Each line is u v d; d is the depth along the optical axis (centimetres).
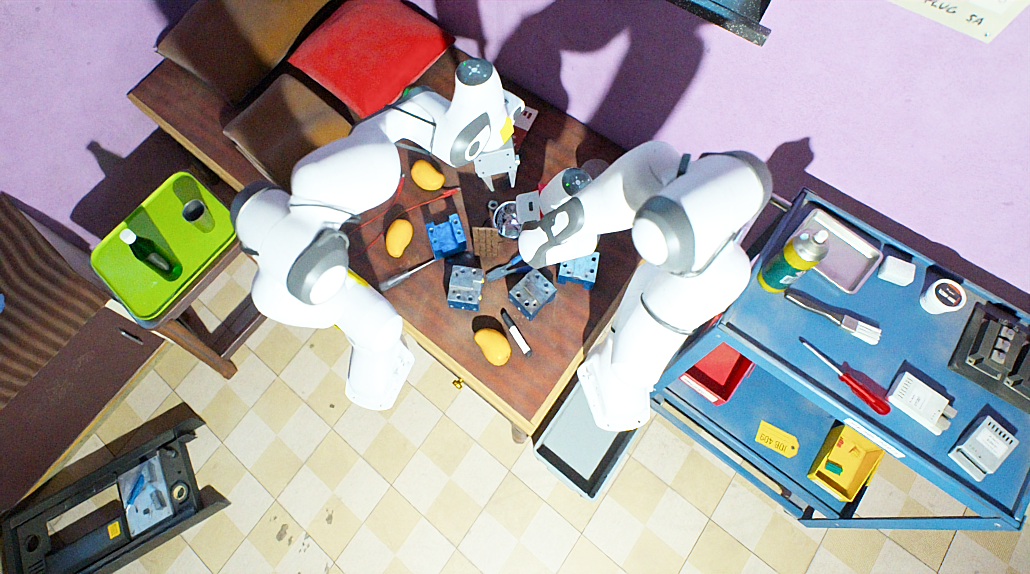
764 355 106.6
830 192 123.3
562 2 135.2
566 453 179.9
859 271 111.7
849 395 103.8
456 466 182.2
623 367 99.3
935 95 94.6
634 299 103.0
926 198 109.2
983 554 158.9
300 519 181.1
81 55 168.1
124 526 176.3
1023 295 110.5
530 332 141.6
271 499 184.3
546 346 139.9
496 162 113.7
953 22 81.8
